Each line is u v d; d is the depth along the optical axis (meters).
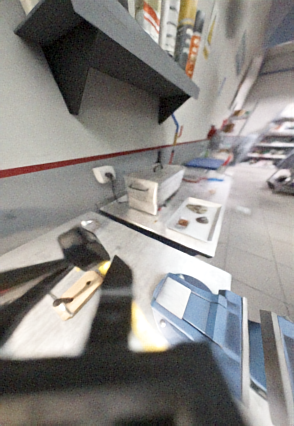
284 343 0.144
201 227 0.506
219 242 1.316
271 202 2.070
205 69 0.817
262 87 3.172
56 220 0.475
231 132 2.930
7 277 0.060
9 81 0.236
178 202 0.692
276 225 1.554
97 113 0.398
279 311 0.805
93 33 0.195
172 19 0.298
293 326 0.157
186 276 0.308
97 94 0.370
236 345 0.143
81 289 0.269
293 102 3.102
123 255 0.374
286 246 1.266
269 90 3.152
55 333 0.228
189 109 0.926
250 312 0.801
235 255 1.175
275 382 0.126
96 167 0.502
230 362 0.132
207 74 0.876
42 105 0.288
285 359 0.134
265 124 3.623
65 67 0.259
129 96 0.460
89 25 0.191
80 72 0.250
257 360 0.157
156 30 0.272
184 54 0.379
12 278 0.060
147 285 0.300
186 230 0.491
